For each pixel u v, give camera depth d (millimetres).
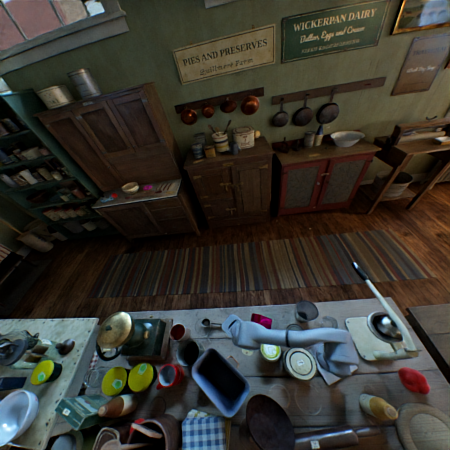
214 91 1620
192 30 1302
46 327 1048
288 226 2241
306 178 1896
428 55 1379
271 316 864
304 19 1248
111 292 1990
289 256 1919
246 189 1912
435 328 813
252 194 1967
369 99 1656
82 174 2002
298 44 1359
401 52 1379
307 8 1207
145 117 1505
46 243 2727
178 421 646
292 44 1359
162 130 1604
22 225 2806
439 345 765
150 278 2037
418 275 1525
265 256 1975
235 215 2232
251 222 2346
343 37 1319
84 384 1146
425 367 626
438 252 1640
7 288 2328
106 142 1671
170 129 1823
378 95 1628
